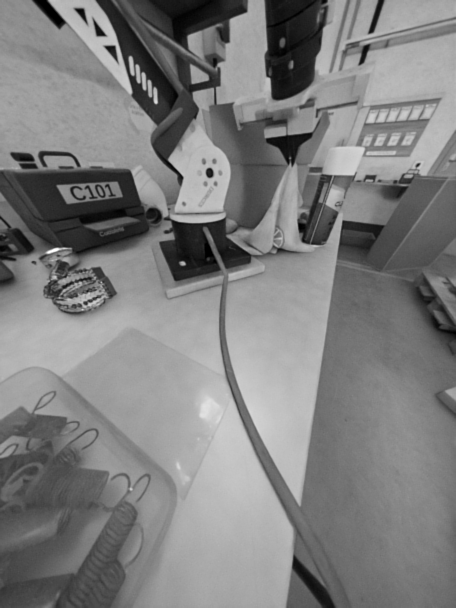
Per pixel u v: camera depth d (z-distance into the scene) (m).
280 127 0.251
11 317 0.209
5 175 0.276
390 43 1.637
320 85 0.204
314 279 0.287
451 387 0.891
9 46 0.366
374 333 1.175
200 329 0.197
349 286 1.631
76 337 0.186
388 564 0.493
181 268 0.251
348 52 1.779
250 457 0.111
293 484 0.102
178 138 0.186
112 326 0.199
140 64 0.152
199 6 0.544
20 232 0.345
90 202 0.337
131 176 0.380
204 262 0.267
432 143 1.830
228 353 0.165
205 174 0.214
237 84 0.983
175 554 0.083
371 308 1.381
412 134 1.855
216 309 0.225
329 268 0.318
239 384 0.148
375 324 1.242
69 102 0.464
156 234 0.461
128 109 0.580
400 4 1.513
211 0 0.524
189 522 0.091
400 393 0.865
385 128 1.924
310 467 0.650
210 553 0.084
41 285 0.264
